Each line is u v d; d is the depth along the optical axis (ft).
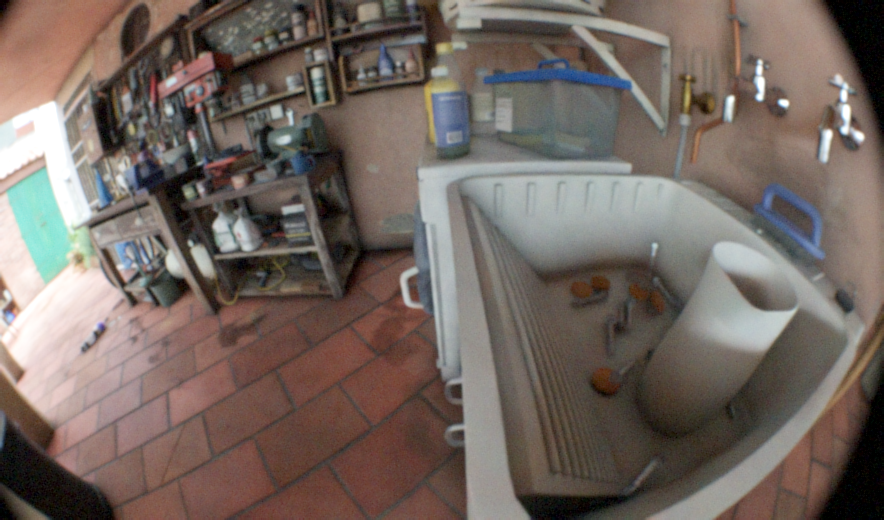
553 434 0.519
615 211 1.541
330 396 2.790
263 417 2.538
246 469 1.979
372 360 3.210
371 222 5.183
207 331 3.812
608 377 1.010
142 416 2.277
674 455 0.645
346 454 2.200
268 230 4.424
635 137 2.054
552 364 0.800
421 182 1.661
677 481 0.479
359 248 5.273
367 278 4.697
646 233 1.577
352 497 1.836
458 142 1.663
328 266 3.945
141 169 2.797
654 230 1.533
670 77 1.343
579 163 1.503
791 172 0.512
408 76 3.561
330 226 4.310
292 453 2.191
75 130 4.017
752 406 0.561
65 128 3.519
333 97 3.671
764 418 0.440
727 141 0.984
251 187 3.247
